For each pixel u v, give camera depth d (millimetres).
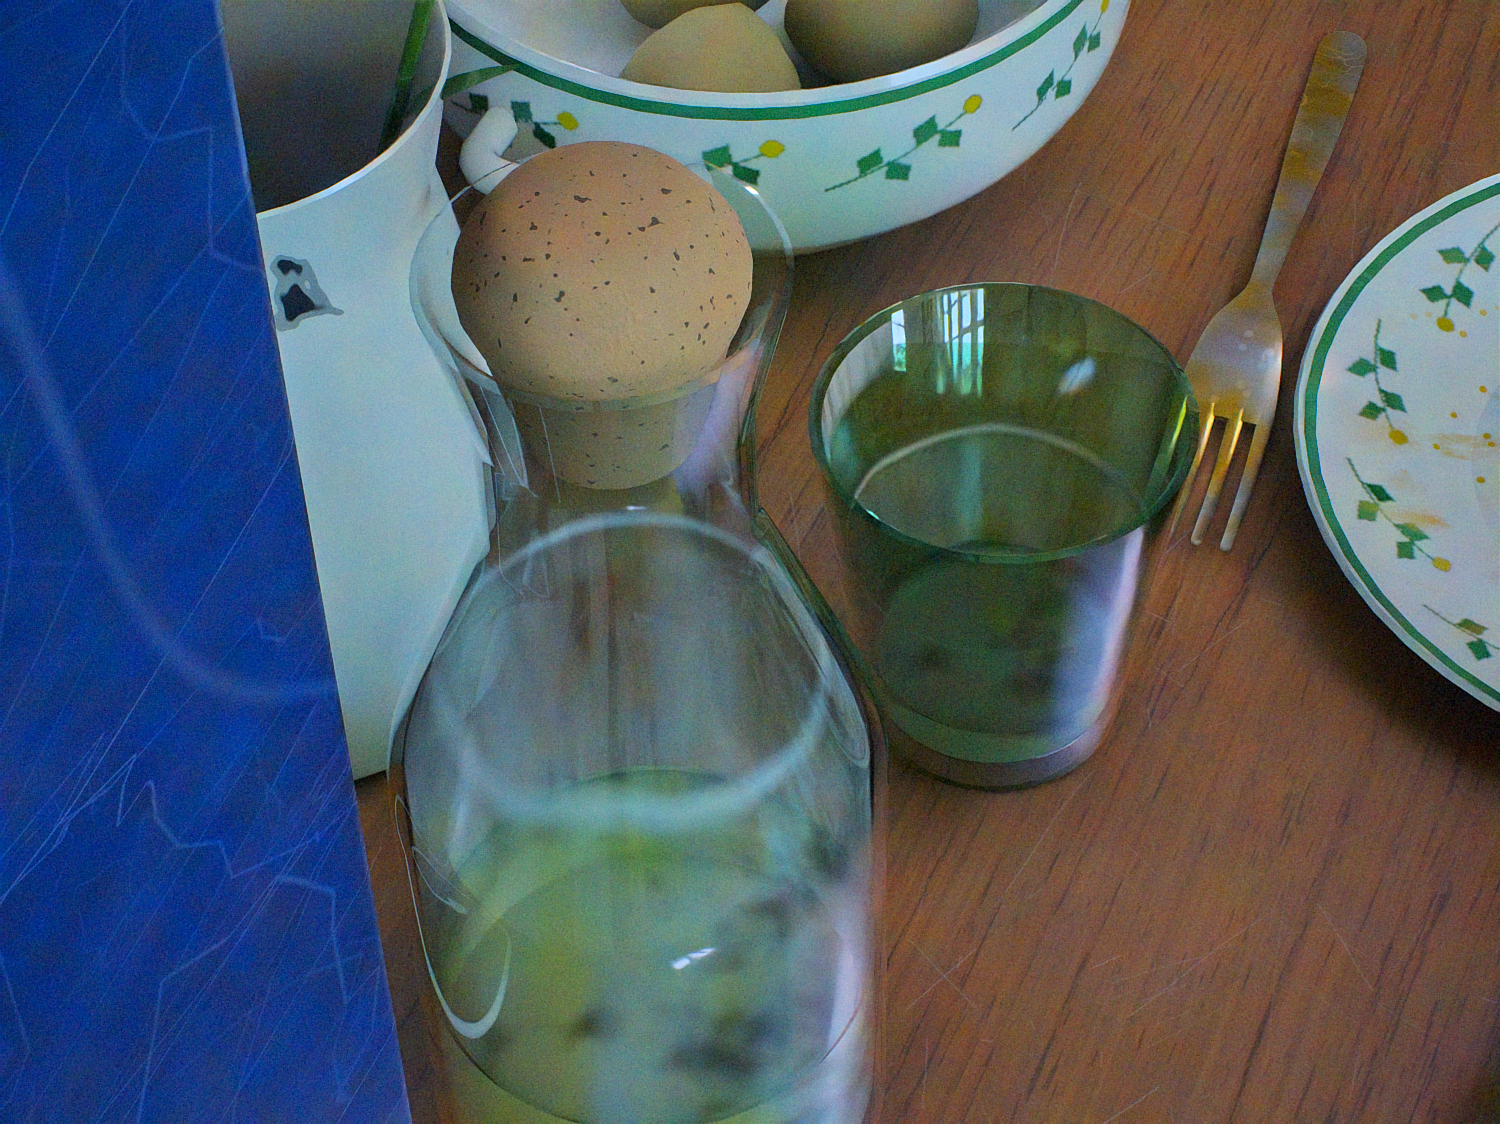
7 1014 289
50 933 292
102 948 302
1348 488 830
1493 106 942
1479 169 926
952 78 829
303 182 789
